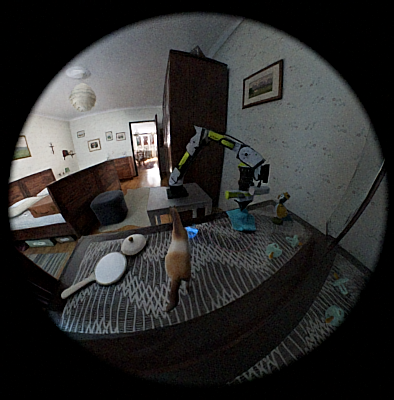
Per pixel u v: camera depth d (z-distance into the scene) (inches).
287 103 15.78
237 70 23.71
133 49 21.39
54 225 25.24
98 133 94.39
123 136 110.32
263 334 2.92
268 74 15.58
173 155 39.32
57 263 23.31
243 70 21.71
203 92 29.89
